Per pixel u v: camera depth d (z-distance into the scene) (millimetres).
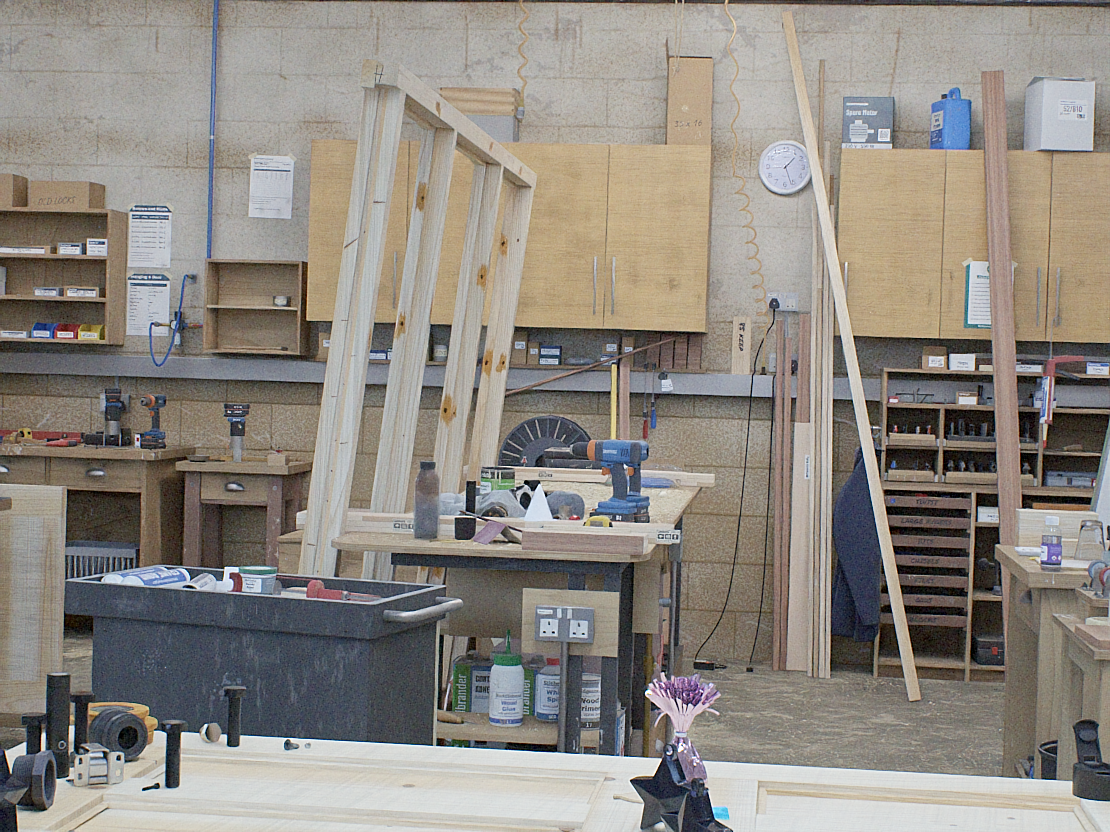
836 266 8360
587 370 8798
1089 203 8295
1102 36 8583
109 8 9136
